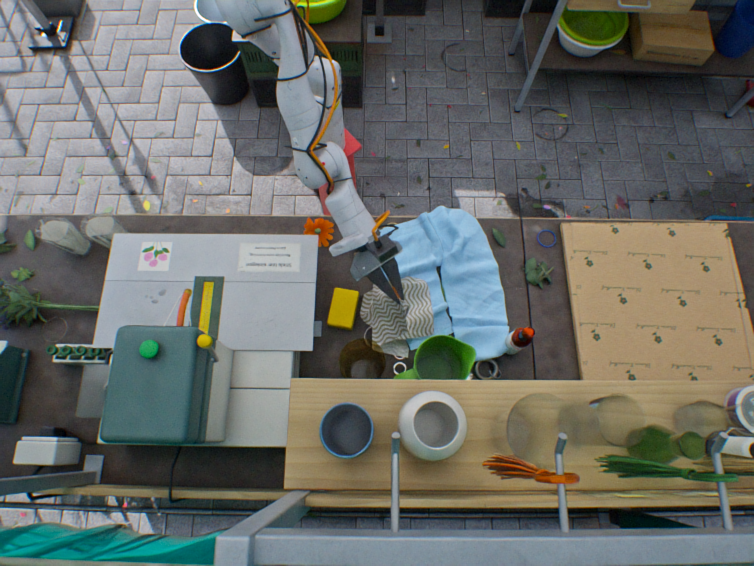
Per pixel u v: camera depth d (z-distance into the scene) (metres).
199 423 0.883
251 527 0.444
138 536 1.796
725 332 1.215
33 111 2.509
